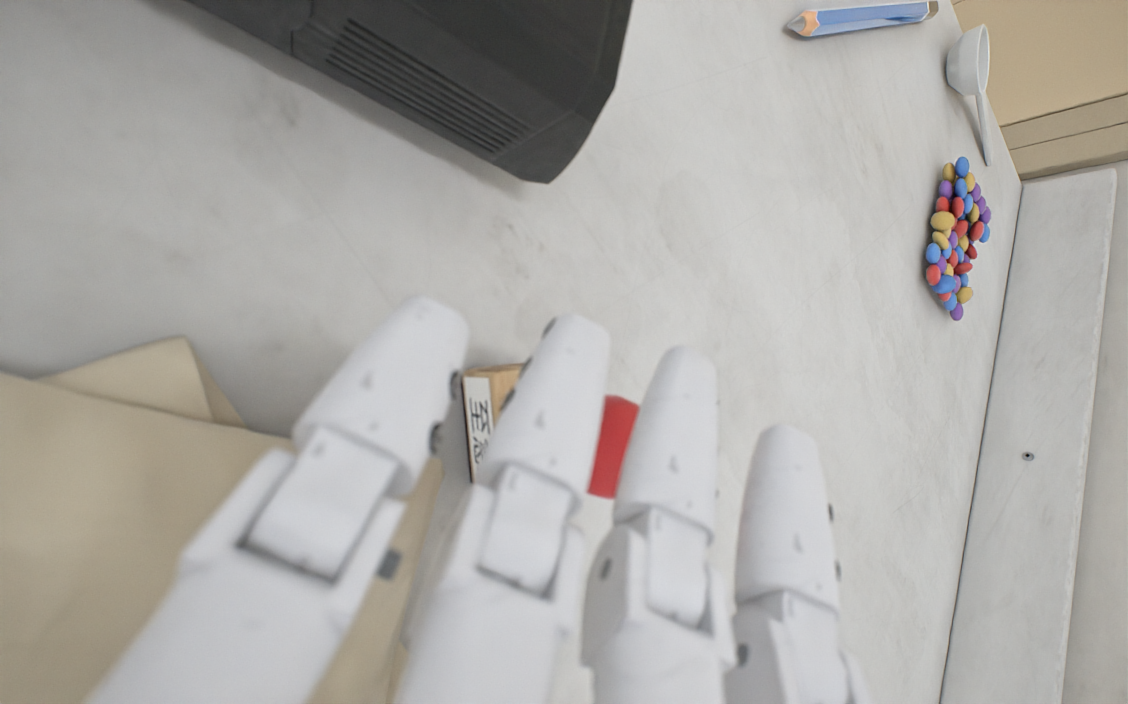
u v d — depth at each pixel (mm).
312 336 130
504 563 60
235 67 119
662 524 73
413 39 103
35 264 100
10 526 76
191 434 97
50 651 78
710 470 81
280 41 111
